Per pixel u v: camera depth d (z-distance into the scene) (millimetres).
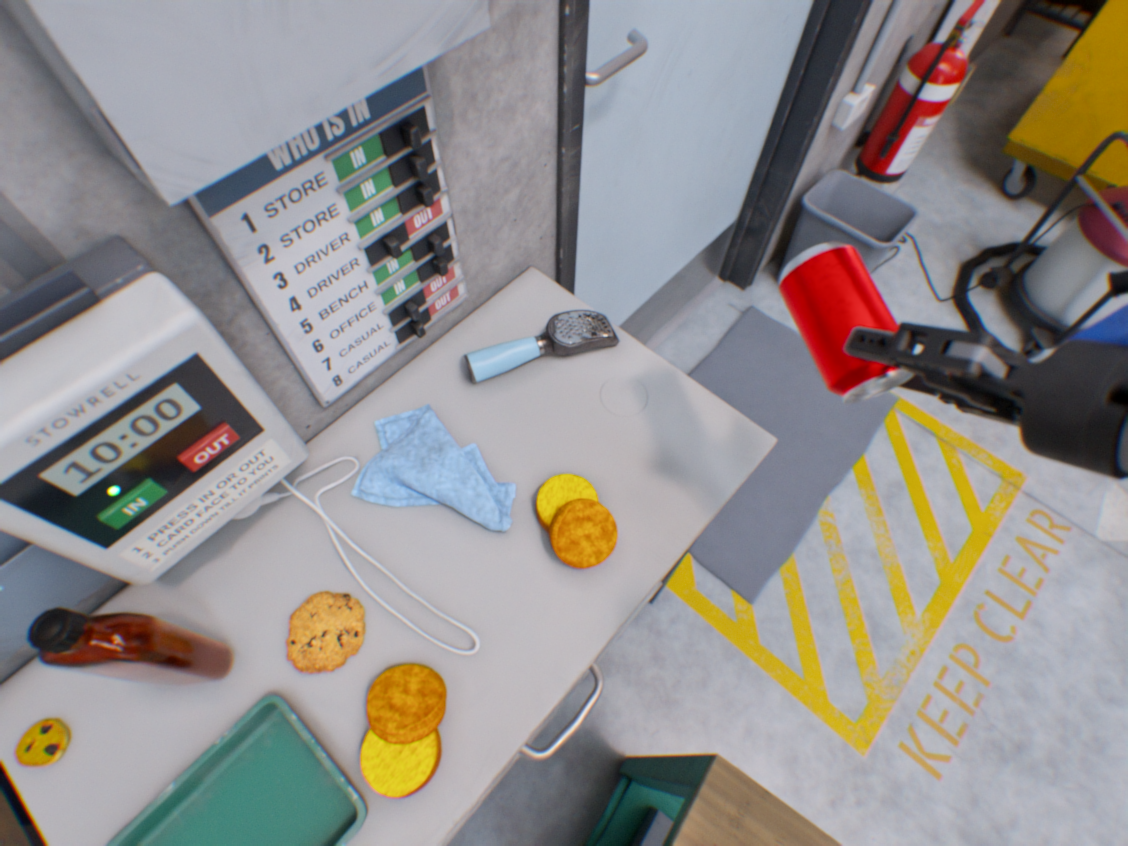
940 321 2057
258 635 672
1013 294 2016
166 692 643
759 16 1223
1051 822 1360
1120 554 1662
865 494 1745
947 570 1638
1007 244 2187
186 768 609
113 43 330
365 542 724
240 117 404
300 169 534
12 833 617
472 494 727
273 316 611
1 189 394
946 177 2414
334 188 573
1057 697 1486
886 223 1897
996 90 2697
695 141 1351
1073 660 1528
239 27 371
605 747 1427
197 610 685
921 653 1533
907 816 1364
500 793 1381
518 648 666
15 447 382
